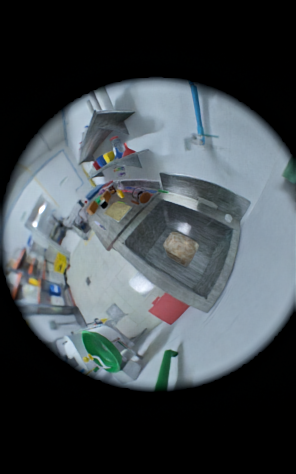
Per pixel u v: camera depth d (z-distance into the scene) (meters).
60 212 1.141
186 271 0.565
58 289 0.708
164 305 0.543
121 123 0.143
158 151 0.344
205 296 0.236
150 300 0.941
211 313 0.196
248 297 0.080
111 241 0.480
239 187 0.226
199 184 0.387
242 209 0.279
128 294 1.033
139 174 0.623
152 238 0.677
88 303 0.951
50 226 3.362
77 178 1.165
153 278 0.328
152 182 0.603
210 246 0.601
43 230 2.579
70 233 2.614
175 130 0.167
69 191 1.153
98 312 0.844
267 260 0.072
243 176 0.164
